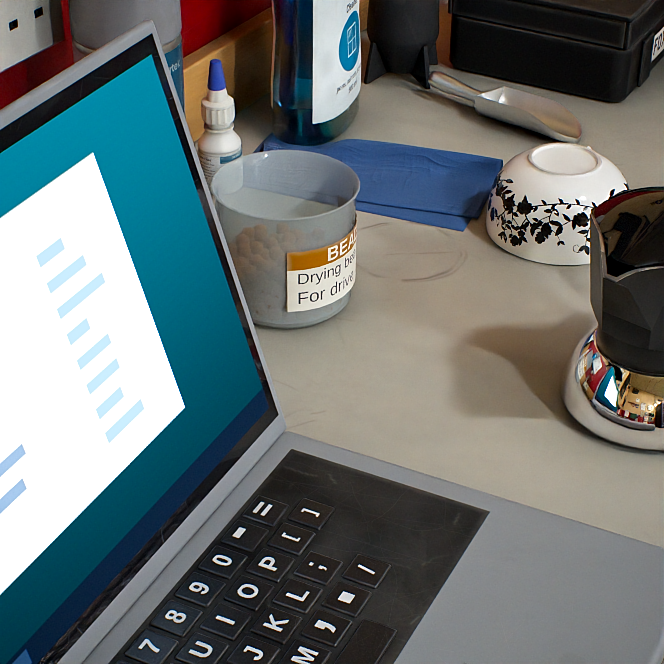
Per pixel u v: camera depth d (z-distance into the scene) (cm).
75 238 65.1
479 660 65.6
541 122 109.9
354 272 91.2
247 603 68.2
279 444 78.2
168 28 87.6
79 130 65.5
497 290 94.1
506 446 80.9
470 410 83.6
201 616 67.6
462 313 91.8
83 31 87.0
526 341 89.4
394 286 94.4
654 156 109.8
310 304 88.9
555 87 118.5
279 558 70.7
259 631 66.7
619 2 115.3
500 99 115.8
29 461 62.4
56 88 64.4
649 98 118.1
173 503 70.7
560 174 95.8
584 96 117.8
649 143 111.5
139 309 68.8
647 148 110.8
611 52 114.8
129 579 67.9
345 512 73.7
